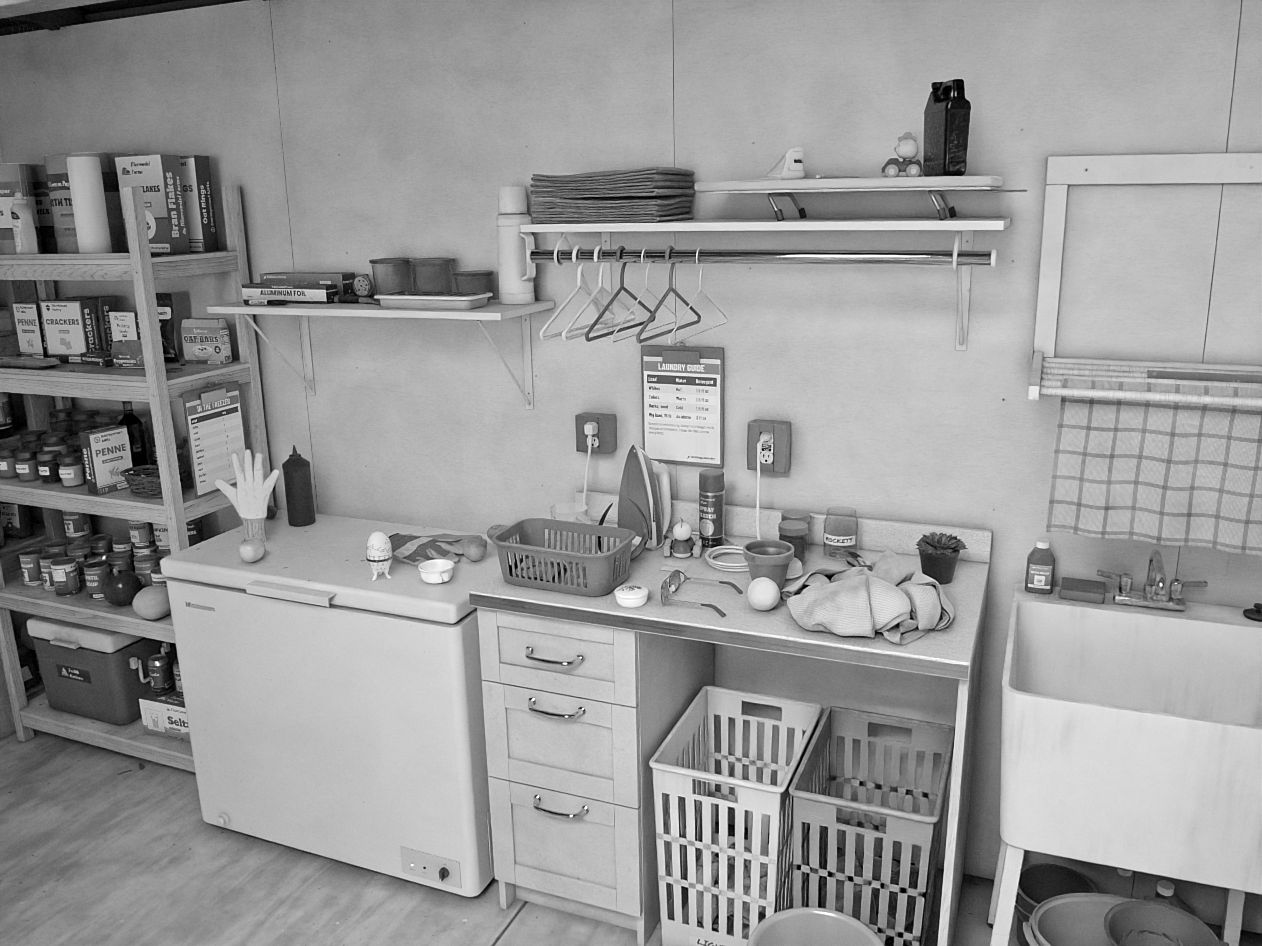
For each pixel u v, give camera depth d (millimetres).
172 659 3484
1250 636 2147
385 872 2706
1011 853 2013
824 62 2337
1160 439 1905
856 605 2028
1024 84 2189
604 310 2277
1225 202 2097
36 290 3509
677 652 2515
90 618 3169
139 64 3097
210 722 2828
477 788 2567
